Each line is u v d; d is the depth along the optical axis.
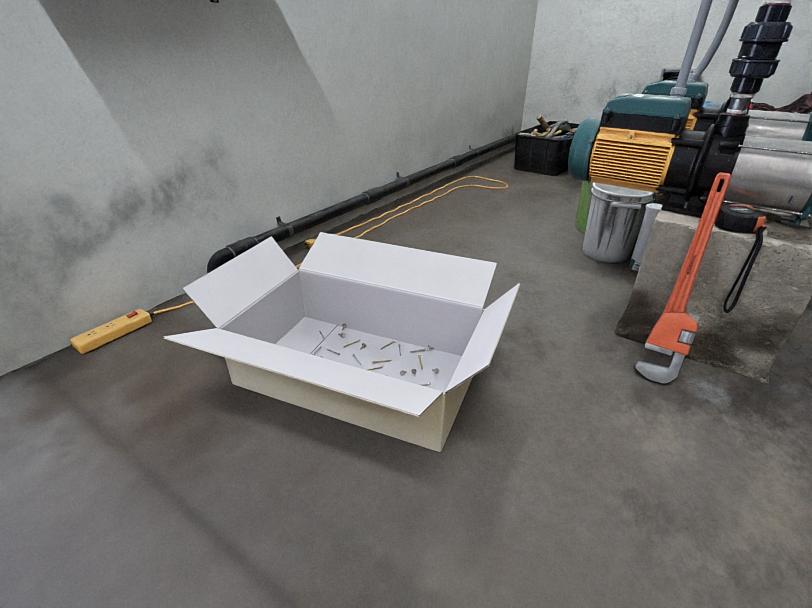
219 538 0.692
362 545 0.684
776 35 0.848
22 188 0.939
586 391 0.983
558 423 0.901
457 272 1.052
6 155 0.902
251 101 1.321
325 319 1.199
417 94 1.994
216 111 1.241
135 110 1.072
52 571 0.648
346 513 0.729
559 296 1.340
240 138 1.329
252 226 1.464
